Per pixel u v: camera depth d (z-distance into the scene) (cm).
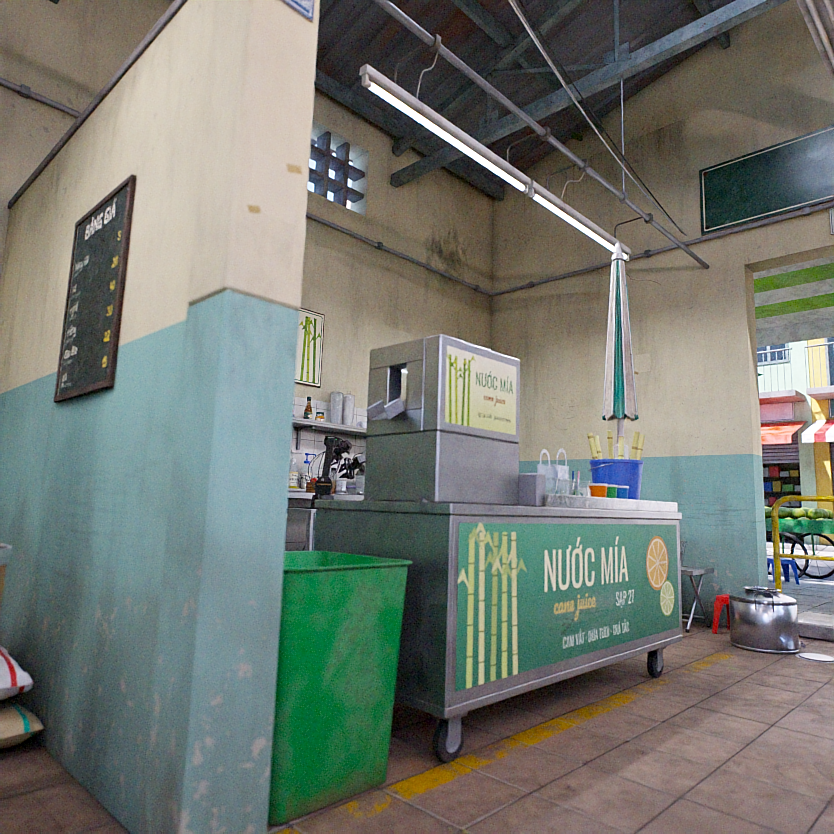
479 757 197.8
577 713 244.0
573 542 240.9
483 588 199.2
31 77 347.4
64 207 258.3
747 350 463.9
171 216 177.3
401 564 183.7
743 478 454.4
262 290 143.7
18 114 341.3
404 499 208.4
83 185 243.0
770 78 477.7
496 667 200.8
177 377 160.6
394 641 180.8
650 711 249.8
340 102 513.9
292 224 151.3
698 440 480.3
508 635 206.7
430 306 574.8
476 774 185.1
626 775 188.0
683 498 482.5
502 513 208.0
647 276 527.2
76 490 203.2
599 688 280.1
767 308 627.0
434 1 446.3
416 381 211.7
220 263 140.9
